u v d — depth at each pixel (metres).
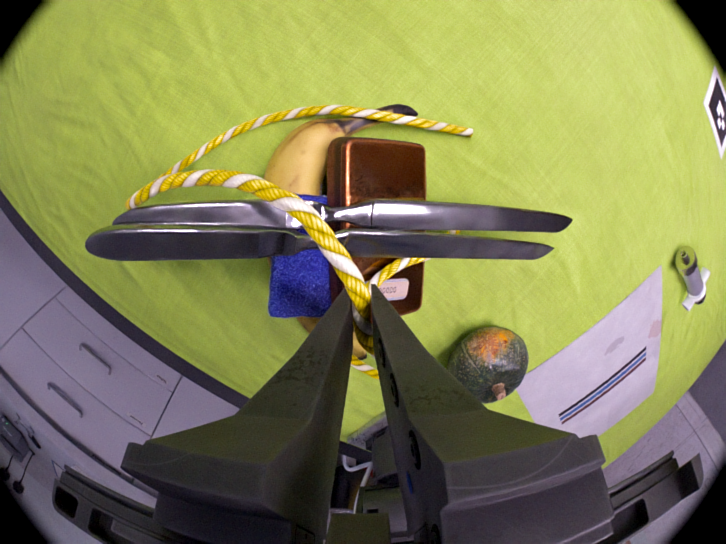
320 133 0.167
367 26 0.158
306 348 0.077
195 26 0.149
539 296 0.247
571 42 0.152
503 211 0.187
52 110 0.156
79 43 0.133
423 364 0.070
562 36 0.151
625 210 0.211
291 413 0.058
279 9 0.150
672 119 0.166
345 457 0.381
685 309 0.271
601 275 0.240
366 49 0.166
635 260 0.234
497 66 0.168
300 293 0.181
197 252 0.132
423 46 0.164
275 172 0.171
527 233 0.222
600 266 0.236
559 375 0.295
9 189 0.180
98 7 0.121
